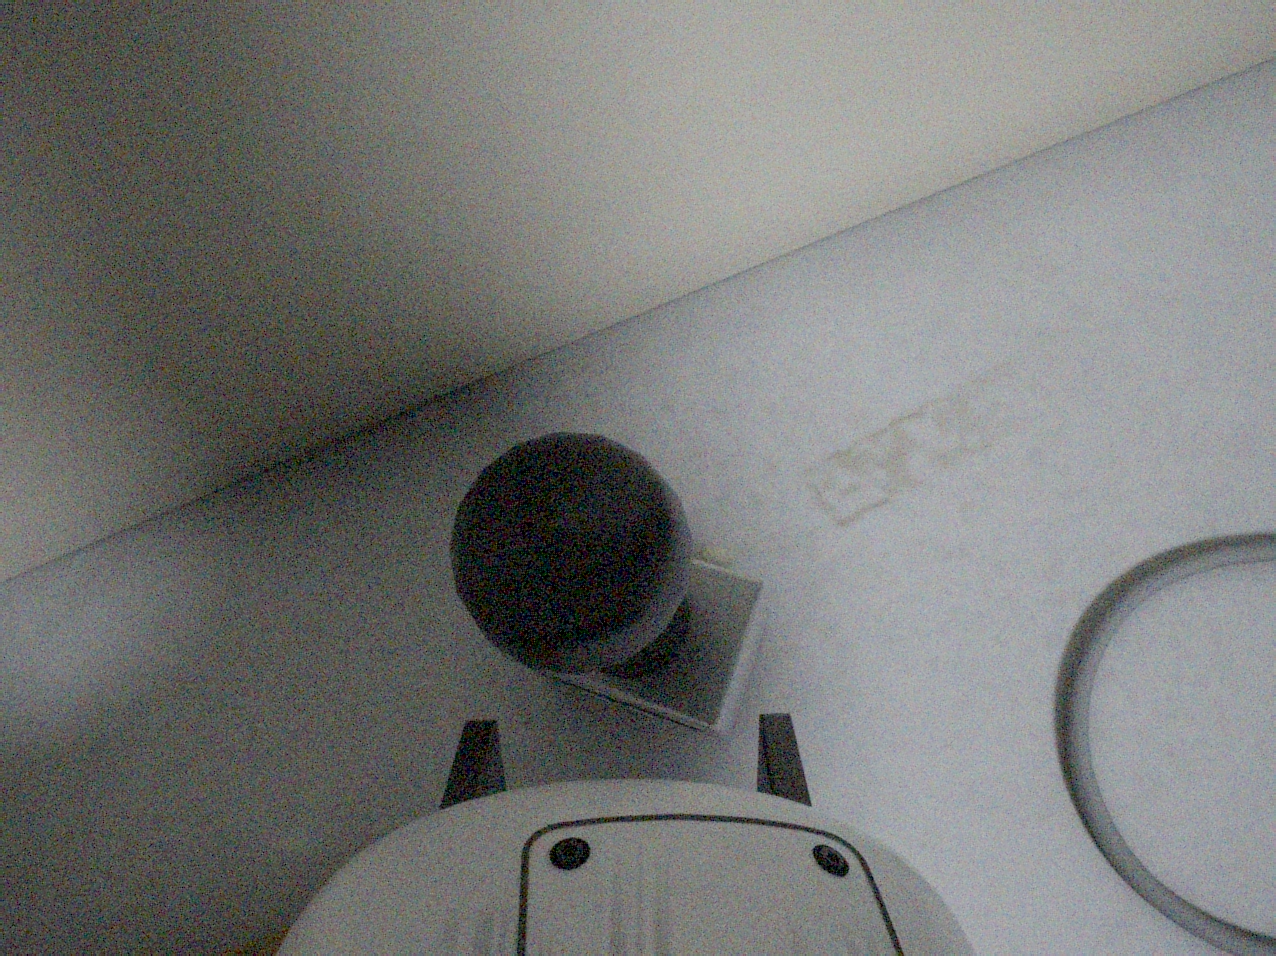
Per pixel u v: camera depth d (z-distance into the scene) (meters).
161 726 0.205
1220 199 0.203
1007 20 0.172
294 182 0.149
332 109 0.139
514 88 0.148
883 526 0.190
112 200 0.140
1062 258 0.205
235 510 0.223
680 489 0.202
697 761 0.179
